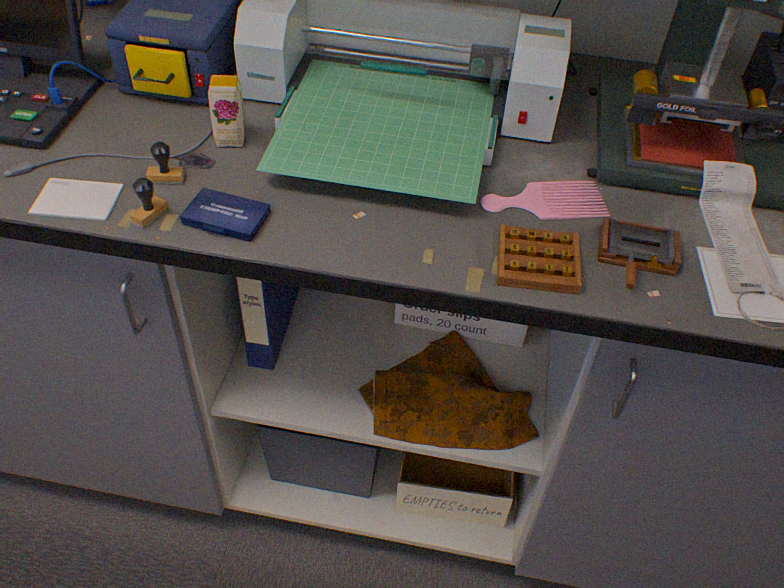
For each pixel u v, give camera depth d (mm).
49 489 1721
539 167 1137
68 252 1075
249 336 1367
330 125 1125
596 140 1191
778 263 1013
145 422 1377
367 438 1336
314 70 1228
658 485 1214
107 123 1167
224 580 1596
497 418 1337
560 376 1277
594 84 1306
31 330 1233
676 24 1144
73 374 1306
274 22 1143
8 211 1020
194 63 1150
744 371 991
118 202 1042
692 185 1081
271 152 1074
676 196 1103
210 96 1073
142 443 1435
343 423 1355
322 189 1080
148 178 1064
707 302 958
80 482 1609
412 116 1150
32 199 1038
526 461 1318
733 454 1121
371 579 1610
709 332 923
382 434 1336
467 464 1683
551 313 939
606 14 1322
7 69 1210
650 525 1305
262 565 1621
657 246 1014
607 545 1382
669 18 1306
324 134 1108
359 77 1219
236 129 1110
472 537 1570
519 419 1365
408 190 1028
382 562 1637
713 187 1076
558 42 1115
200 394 1312
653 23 1317
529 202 1071
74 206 1026
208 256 982
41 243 1026
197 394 1314
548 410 1357
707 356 984
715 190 1078
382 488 1638
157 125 1169
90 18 1390
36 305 1181
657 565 1400
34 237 1019
